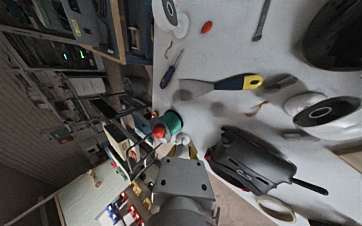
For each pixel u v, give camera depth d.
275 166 0.185
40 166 2.488
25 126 1.962
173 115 0.368
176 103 0.357
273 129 0.208
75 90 1.898
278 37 0.153
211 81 0.246
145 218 1.643
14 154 2.026
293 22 0.140
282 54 0.158
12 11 1.109
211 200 0.088
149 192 1.959
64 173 3.087
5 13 1.330
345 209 0.190
